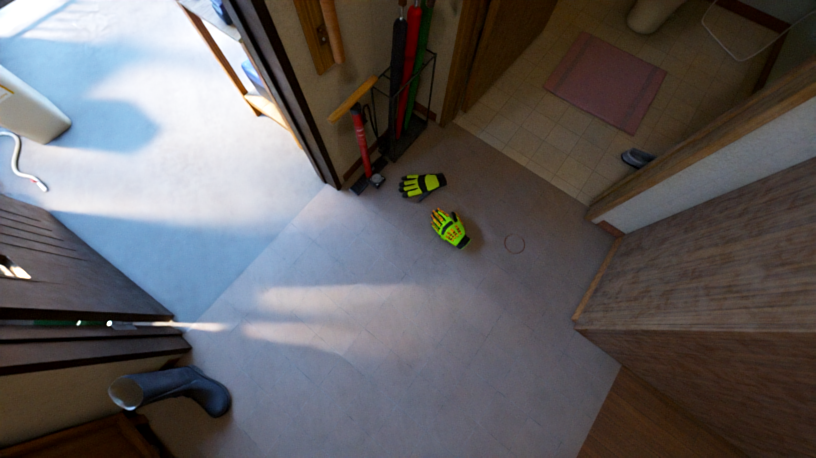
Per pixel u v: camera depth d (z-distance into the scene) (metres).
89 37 1.848
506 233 1.449
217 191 1.512
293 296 1.347
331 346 1.280
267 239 1.432
